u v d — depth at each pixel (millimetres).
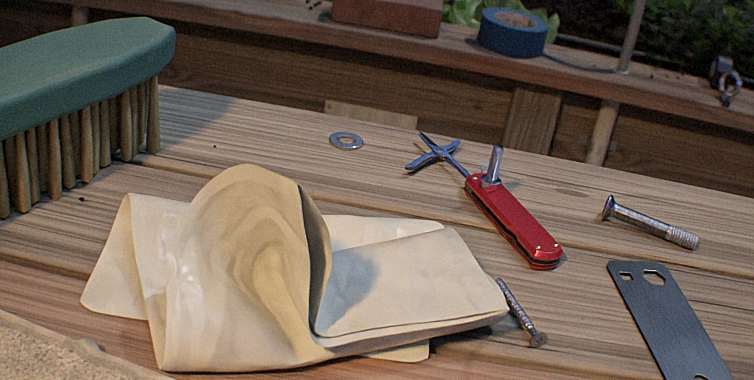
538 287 420
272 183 322
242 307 336
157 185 443
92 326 340
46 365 308
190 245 337
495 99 1645
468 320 354
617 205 483
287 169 480
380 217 419
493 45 1523
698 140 1643
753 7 1659
